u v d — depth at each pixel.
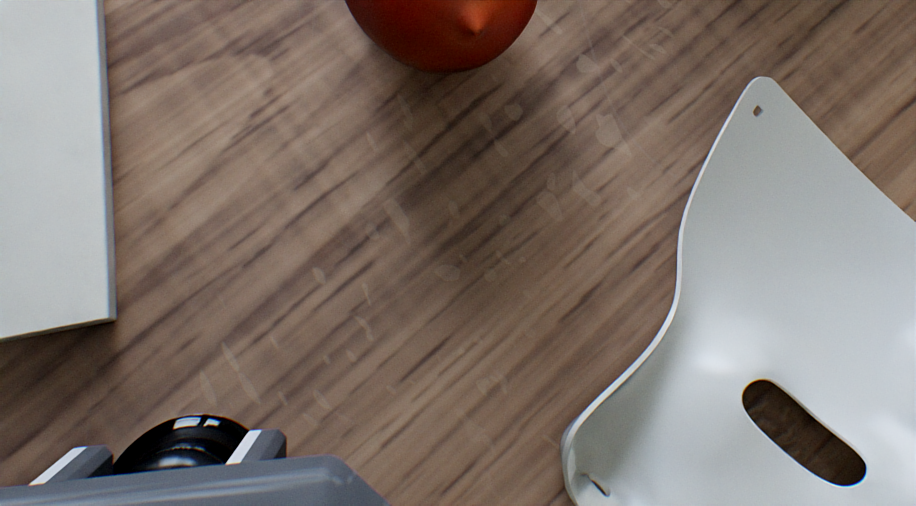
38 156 0.290
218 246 0.302
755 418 0.316
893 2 0.369
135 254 0.297
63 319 0.279
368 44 0.328
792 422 0.317
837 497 0.292
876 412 0.310
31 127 0.292
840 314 0.326
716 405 0.294
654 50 0.346
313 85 0.321
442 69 0.285
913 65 0.363
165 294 0.295
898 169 0.350
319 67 0.323
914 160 0.352
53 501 0.198
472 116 0.327
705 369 0.299
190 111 0.312
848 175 0.338
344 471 0.208
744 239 0.327
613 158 0.332
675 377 0.300
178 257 0.299
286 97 0.318
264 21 0.324
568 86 0.336
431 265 0.311
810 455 0.315
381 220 0.312
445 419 0.299
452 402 0.301
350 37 0.328
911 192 0.348
